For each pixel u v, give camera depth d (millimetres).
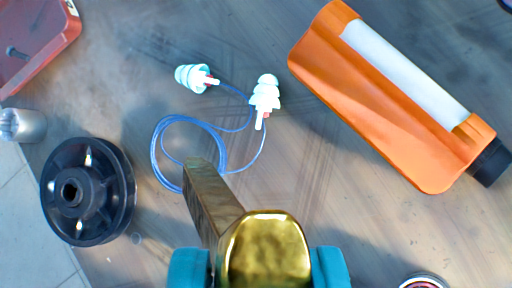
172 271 153
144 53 607
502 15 471
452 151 445
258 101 521
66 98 647
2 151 1827
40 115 649
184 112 586
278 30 550
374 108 471
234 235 143
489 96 474
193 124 582
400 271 498
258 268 143
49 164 606
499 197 468
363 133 474
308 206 533
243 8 565
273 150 548
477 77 478
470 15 482
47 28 658
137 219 604
